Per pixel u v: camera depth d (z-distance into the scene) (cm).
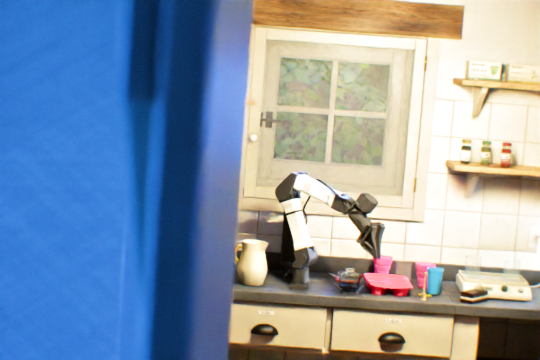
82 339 153.3
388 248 538.6
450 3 528.4
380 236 483.8
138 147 63.9
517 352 545.1
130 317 152.4
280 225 536.2
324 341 494.6
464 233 538.8
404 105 545.6
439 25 528.8
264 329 488.3
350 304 489.0
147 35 59.0
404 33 528.8
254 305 489.5
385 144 550.5
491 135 534.5
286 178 501.5
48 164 150.8
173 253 60.0
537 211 538.5
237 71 102.6
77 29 149.2
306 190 499.4
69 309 152.8
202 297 68.0
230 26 79.6
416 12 527.9
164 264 60.0
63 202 151.4
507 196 537.5
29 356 153.3
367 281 502.0
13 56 149.3
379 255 482.9
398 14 527.9
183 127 59.3
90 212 151.6
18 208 151.3
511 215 538.5
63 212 151.5
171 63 59.0
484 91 516.6
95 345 153.4
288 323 490.6
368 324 491.5
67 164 150.9
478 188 536.8
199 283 63.2
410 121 531.2
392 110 531.6
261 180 547.6
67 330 153.1
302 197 533.4
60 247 152.0
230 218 115.2
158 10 58.9
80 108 150.2
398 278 513.8
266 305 489.6
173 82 59.1
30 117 150.2
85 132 150.5
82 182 151.2
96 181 151.2
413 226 537.8
